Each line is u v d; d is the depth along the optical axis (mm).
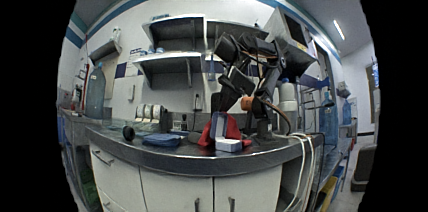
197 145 340
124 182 204
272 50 440
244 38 365
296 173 430
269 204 255
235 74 259
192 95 838
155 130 560
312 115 985
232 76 276
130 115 745
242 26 754
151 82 795
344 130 1192
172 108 807
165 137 348
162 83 818
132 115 748
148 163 205
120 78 761
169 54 608
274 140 317
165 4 917
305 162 377
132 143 227
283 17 638
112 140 191
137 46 823
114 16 816
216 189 247
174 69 776
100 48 570
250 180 260
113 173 198
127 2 870
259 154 241
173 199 227
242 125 835
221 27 781
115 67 750
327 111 588
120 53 786
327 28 1326
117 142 195
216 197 244
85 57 635
